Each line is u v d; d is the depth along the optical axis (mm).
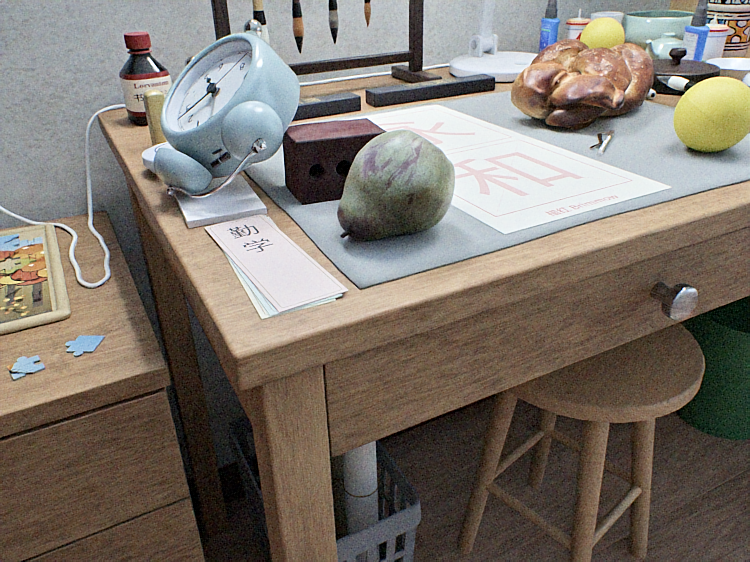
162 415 552
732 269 554
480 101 780
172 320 901
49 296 628
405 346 406
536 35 1081
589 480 835
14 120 772
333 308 360
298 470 399
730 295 571
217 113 470
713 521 1125
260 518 968
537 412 1384
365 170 408
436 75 860
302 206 492
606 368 806
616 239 431
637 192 498
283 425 377
